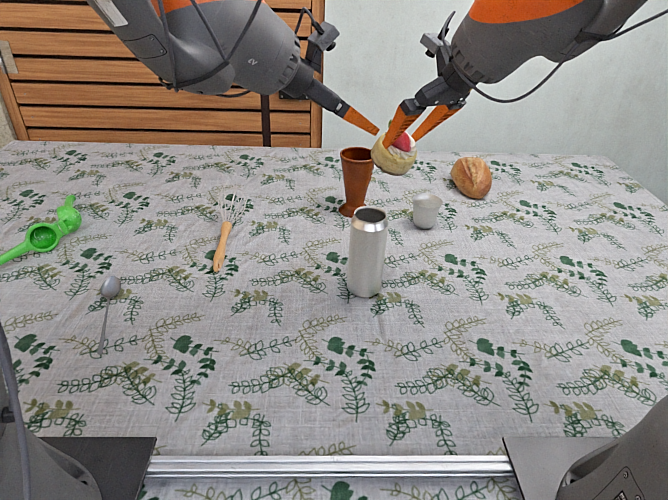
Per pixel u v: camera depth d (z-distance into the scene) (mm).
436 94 703
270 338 794
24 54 1532
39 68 1543
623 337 828
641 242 1090
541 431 665
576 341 815
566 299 909
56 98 1599
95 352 754
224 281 915
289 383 718
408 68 1565
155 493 573
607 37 575
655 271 996
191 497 571
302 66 662
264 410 677
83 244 1000
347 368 747
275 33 600
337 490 585
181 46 521
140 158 1366
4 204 1124
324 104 671
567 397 716
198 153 1411
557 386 732
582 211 1202
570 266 1000
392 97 1617
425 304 881
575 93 1633
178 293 881
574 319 862
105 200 1157
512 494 589
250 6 567
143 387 702
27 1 1448
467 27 635
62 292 871
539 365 767
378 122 1665
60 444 593
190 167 1329
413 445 640
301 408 682
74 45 1508
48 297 858
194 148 1440
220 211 1087
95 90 1589
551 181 1342
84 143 1440
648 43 1549
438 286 927
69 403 674
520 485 572
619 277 974
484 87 1610
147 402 680
